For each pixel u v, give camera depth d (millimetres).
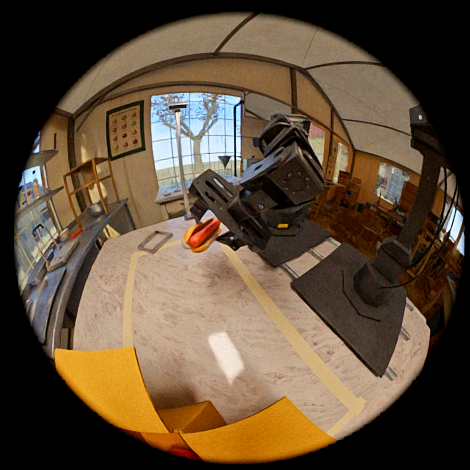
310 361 164
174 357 176
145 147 1082
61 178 389
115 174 1038
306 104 1617
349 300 240
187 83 784
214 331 237
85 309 187
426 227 912
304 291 289
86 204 923
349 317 206
